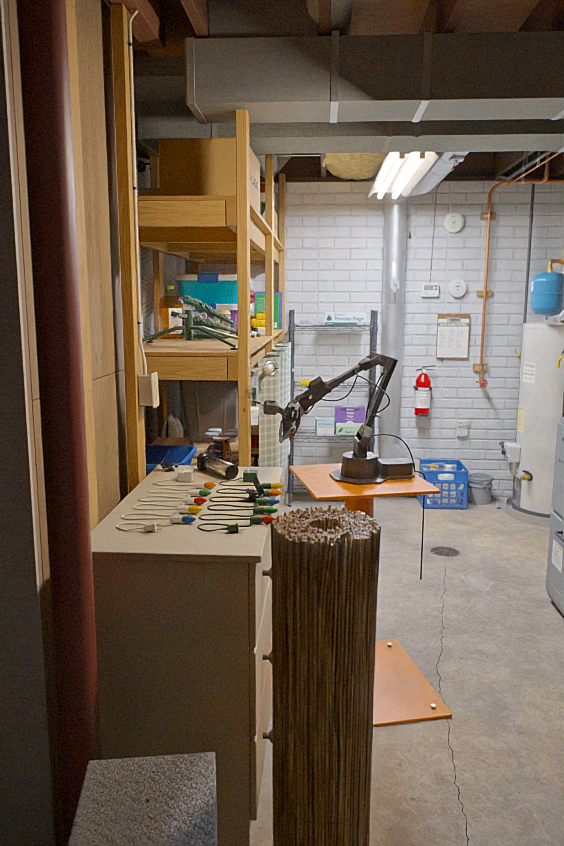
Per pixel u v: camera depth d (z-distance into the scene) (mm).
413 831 1831
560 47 2149
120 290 2216
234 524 1729
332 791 1296
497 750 2163
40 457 1600
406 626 2989
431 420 4927
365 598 1260
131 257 2104
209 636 1632
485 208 4654
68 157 1298
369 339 4855
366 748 1329
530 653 2762
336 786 1295
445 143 2790
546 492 4331
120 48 2001
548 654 2755
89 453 1742
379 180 3846
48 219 1290
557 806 1924
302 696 1268
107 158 2066
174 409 4454
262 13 2203
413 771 2065
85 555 1429
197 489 2126
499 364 4828
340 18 2155
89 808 1248
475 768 2080
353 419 4787
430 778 2035
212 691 1657
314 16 2159
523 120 2634
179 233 3027
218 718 1668
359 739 1302
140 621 1637
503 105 2259
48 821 1699
